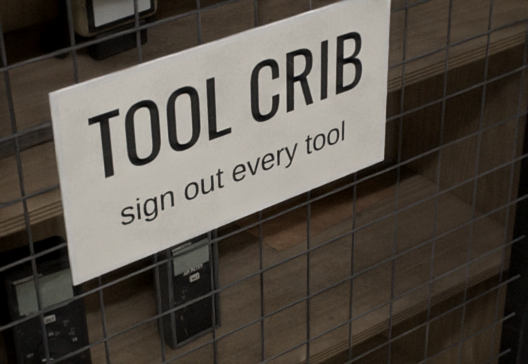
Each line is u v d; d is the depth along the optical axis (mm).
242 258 1747
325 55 926
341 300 1657
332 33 920
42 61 1475
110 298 1670
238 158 918
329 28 916
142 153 859
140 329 1610
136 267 1732
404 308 1639
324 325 1610
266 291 1678
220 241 1785
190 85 858
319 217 1834
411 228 1806
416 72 1438
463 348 1999
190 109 868
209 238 948
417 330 2094
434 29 1535
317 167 975
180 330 1562
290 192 969
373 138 1001
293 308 1643
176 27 1554
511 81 1693
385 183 1917
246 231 1807
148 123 850
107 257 882
